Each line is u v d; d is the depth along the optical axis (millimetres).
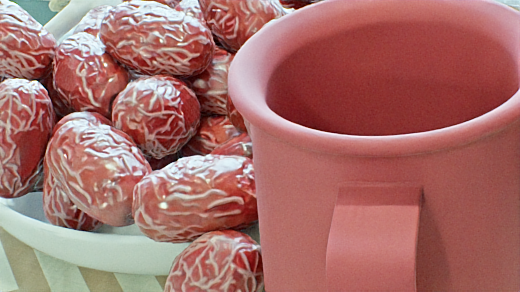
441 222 232
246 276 293
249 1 374
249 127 327
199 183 300
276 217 254
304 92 287
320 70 287
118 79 366
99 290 351
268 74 266
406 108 302
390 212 219
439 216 231
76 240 328
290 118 286
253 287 296
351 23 284
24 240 349
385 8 283
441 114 299
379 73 295
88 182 319
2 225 355
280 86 275
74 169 322
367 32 286
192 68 361
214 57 378
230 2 376
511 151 233
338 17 283
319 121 297
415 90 297
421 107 300
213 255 293
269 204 255
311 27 280
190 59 358
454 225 233
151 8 365
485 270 243
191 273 295
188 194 299
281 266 261
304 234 246
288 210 247
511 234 243
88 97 365
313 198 238
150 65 359
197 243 298
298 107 287
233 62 260
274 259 264
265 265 276
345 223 219
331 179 231
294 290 260
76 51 375
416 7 281
